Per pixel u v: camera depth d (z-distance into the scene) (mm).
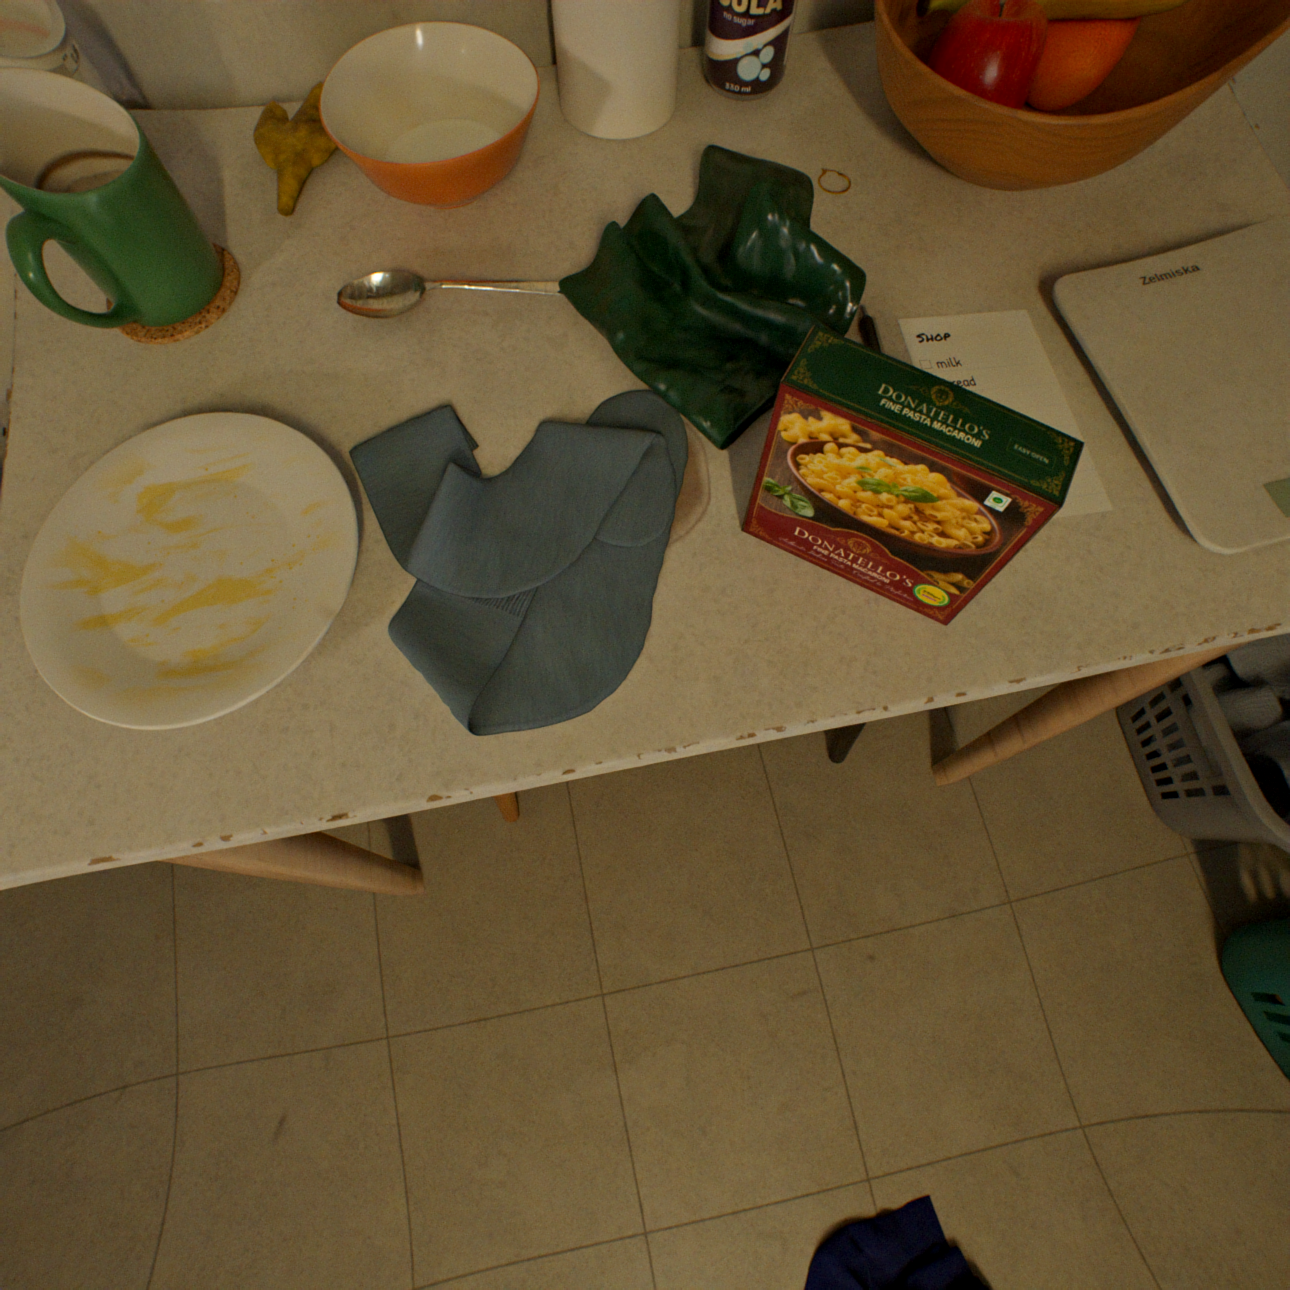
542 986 1058
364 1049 1028
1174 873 1103
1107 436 480
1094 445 477
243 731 414
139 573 440
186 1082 1011
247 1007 1046
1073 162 482
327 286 525
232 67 590
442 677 411
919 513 362
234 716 417
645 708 418
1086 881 1101
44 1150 992
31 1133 999
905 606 436
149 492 457
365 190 558
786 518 420
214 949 1073
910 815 1137
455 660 418
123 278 464
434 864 1115
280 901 1097
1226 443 457
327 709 418
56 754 409
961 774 1064
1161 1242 956
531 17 594
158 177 443
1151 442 457
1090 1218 958
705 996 1052
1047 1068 1014
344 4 567
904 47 473
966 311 515
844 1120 996
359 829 1133
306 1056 1024
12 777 405
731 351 491
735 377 477
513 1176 974
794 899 1096
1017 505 325
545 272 527
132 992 1051
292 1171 974
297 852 675
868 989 1054
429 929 1084
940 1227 950
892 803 1144
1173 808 1075
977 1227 951
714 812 1139
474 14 585
